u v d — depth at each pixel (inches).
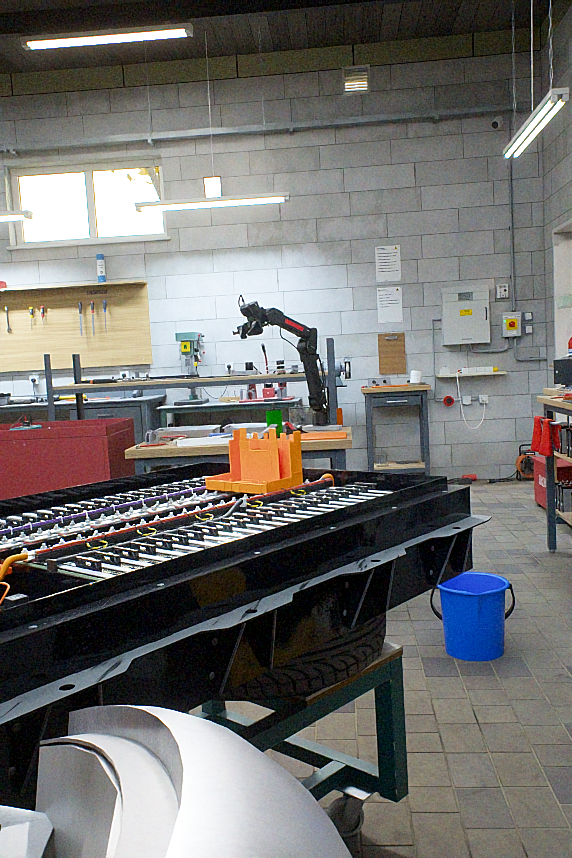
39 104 274.38
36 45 228.73
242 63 267.78
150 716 21.04
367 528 57.65
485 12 245.77
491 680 109.27
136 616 41.66
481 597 114.27
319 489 72.92
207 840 11.04
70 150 274.98
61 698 36.00
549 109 173.65
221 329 276.54
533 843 73.71
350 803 75.21
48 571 49.78
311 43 261.21
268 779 14.57
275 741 60.56
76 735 28.37
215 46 259.07
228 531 56.88
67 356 280.23
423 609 140.37
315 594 53.13
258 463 73.13
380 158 267.09
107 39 226.92
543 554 172.75
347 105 266.37
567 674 110.08
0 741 35.95
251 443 75.54
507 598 144.04
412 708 102.00
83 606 40.59
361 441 276.30
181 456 132.36
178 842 10.94
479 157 264.67
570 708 99.90
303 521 54.25
